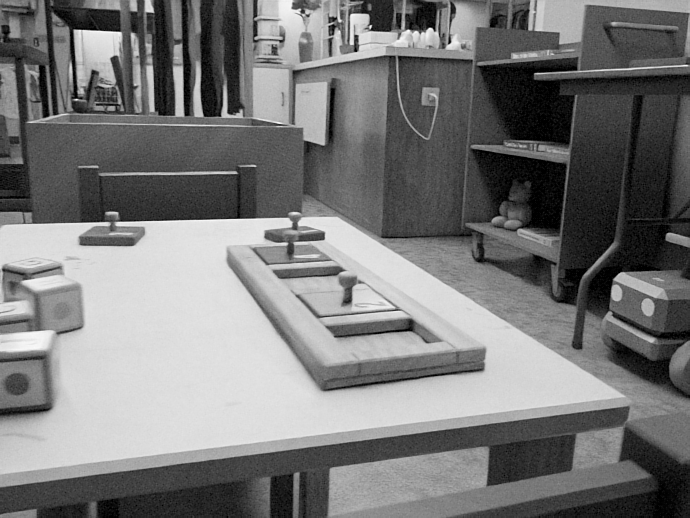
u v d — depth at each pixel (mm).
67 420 337
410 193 3241
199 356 425
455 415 354
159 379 389
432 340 438
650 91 1518
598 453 1285
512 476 404
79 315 465
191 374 397
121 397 364
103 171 1046
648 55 2113
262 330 476
